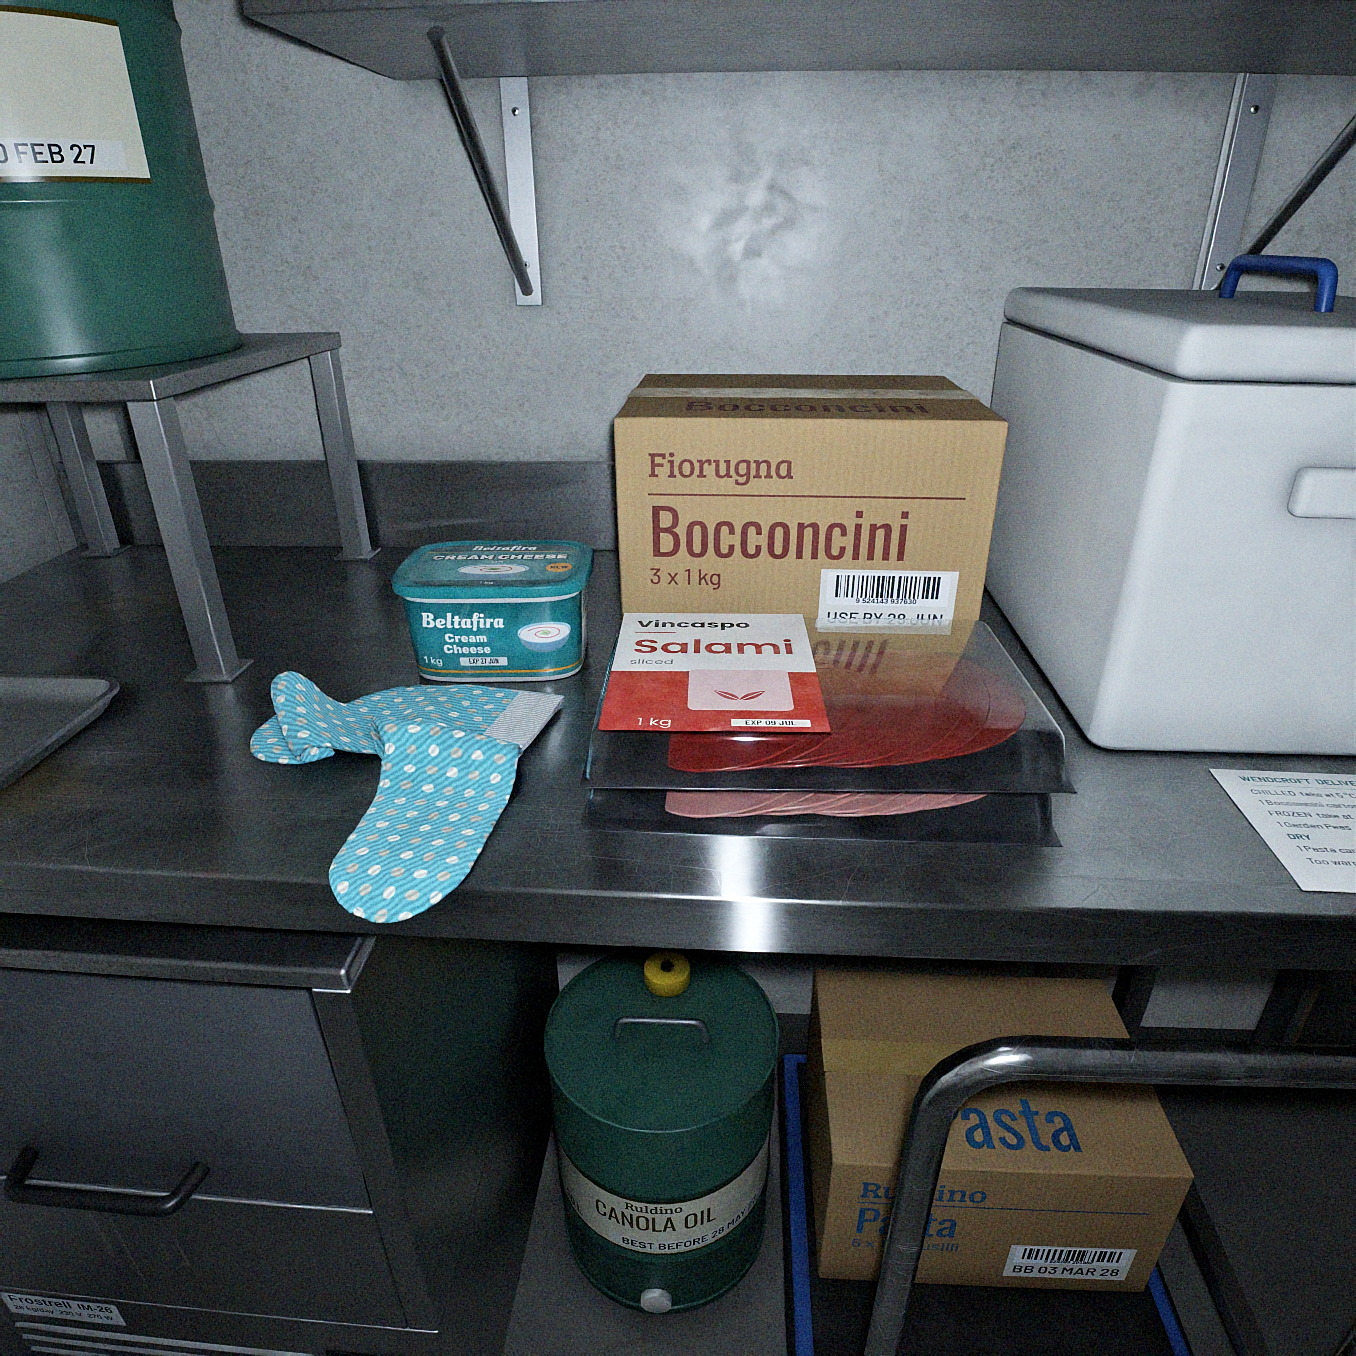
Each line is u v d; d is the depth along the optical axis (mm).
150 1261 748
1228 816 545
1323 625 561
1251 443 514
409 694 685
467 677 714
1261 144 822
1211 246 864
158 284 677
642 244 909
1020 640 784
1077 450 653
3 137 578
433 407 999
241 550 1024
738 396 756
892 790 511
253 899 507
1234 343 491
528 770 599
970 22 630
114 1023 678
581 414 992
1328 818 540
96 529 998
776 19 625
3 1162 704
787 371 956
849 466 680
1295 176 839
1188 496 531
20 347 629
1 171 585
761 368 957
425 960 721
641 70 820
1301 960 477
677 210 893
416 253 927
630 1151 965
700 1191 998
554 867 507
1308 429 508
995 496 683
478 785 568
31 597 896
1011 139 844
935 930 484
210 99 872
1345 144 679
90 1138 685
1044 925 477
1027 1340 958
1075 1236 957
